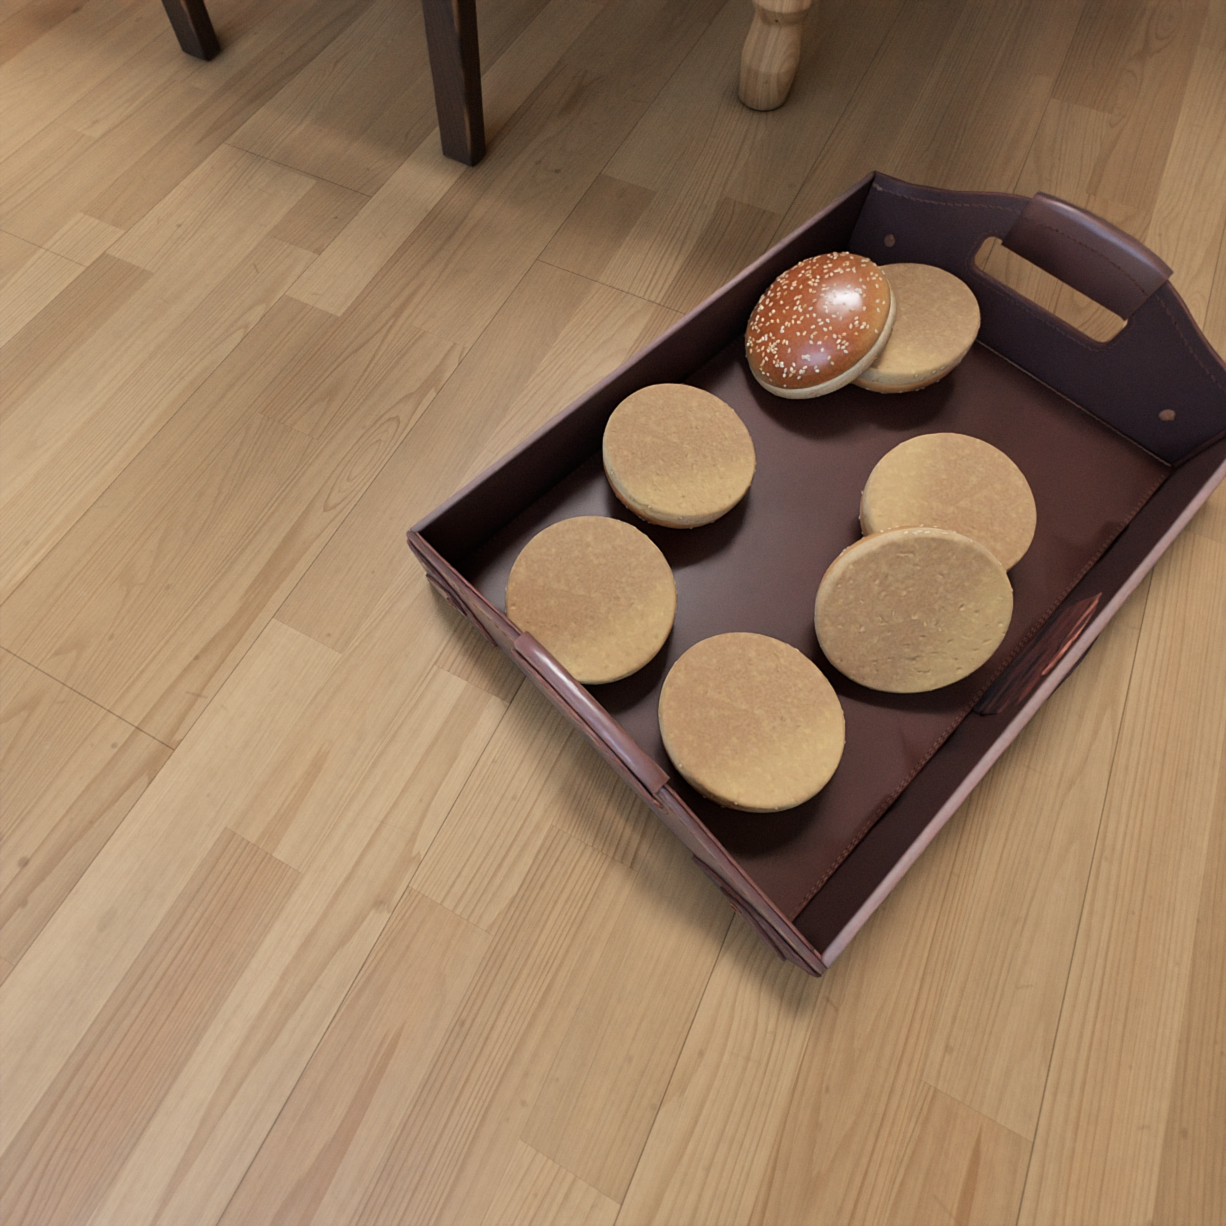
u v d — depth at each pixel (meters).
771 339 0.469
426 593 0.464
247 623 0.457
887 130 0.646
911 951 0.375
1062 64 0.682
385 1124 0.347
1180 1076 0.351
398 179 0.628
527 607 0.397
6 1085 0.356
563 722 0.427
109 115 0.671
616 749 0.297
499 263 0.585
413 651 0.447
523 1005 0.367
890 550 0.363
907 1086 0.351
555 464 0.459
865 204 0.525
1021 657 0.414
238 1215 0.334
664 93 0.672
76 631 0.456
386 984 0.372
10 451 0.515
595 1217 0.332
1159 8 0.717
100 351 0.552
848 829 0.388
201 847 0.401
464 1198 0.335
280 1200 0.336
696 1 0.734
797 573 0.452
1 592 0.468
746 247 0.588
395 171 0.633
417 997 0.369
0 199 0.625
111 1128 0.348
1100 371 0.476
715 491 0.429
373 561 0.474
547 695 0.411
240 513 0.491
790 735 0.362
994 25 0.709
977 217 0.468
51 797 0.414
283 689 0.438
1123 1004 0.363
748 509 0.472
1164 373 0.445
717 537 0.463
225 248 0.596
